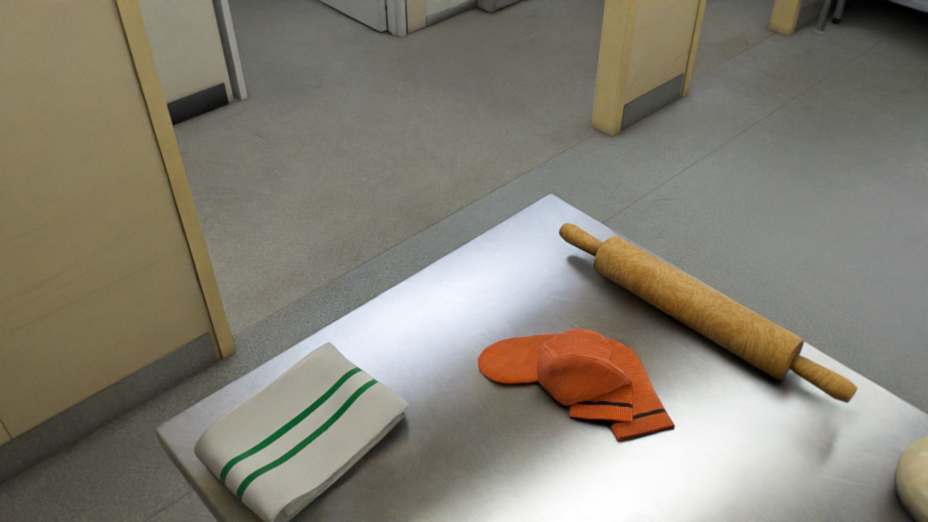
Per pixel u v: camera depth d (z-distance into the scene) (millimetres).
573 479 955
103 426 2126
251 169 3046
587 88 3517
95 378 2035
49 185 1705
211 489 946
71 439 2072
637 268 1159
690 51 3317
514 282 1221
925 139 3194
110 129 1739
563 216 1346
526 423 1018
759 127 3266
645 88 3220
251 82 3570
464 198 2899
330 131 3252
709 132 3237
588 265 1250
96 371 2027
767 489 943
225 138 3215
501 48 3817
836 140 3189
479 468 967
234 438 955
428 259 2642
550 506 927
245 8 4184
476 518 916
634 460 975
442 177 3001
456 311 1173
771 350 1041
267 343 2355
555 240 1298
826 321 2416
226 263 2630
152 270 1996
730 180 2980
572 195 2911
